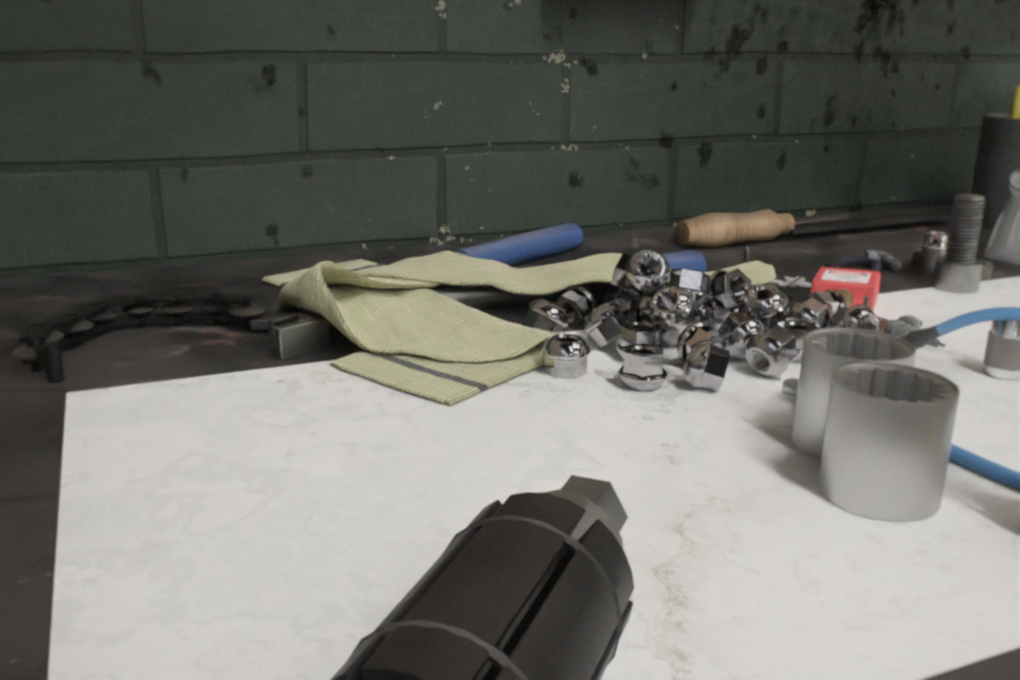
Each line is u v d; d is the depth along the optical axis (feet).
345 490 1.170
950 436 1.096
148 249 2.308
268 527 1.080
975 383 1.556
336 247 2.493
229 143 2.311
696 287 1.689
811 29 2.881
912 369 1.178
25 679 0.830
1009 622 0.916
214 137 2.293
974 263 2.099
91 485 1.175
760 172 2.960
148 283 2.142
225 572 0.989
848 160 3.084
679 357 1.602
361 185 2.471
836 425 1.126
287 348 1.640
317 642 0.877
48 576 0.987
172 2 2.172
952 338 1.789
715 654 0.866
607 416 1.406
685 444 1.312
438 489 1.175
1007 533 1.082
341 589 0.961
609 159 2.737
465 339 1.668
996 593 0.965
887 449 1.081
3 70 2.078
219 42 2.236
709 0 2.715
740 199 2.960
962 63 3.156
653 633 0.895
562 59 2.590
